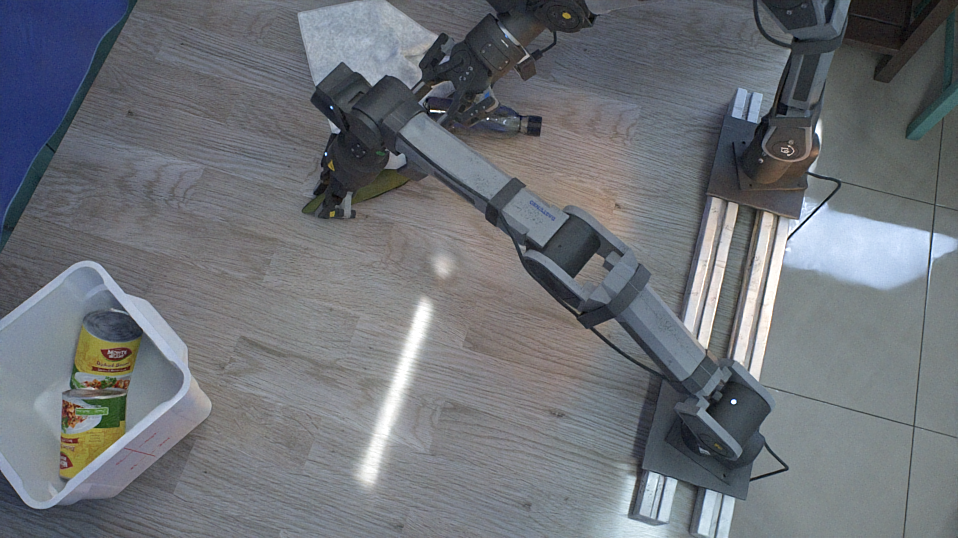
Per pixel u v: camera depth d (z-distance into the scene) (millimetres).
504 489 1109
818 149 1151
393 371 1162
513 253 1224
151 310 1047
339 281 1206
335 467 1117
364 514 1096
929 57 2346
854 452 1970
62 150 1273
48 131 1269
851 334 2068
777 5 873
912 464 1961
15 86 1165
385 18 1332
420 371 1162
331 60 1330
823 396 2015
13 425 1027
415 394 1151
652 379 1162
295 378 1157
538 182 1263
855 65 2334
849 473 1953
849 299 2099
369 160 1077
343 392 1151
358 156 1072
